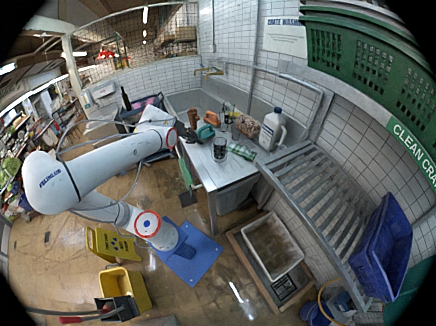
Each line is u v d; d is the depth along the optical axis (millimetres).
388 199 220
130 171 1804
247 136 871
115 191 1561
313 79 200
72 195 148
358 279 173
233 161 736
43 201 98
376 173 322
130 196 1522
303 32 361
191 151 788
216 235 1243
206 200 1510
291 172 871
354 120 371
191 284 910
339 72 164
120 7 1383
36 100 1564
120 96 1309
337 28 99
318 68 207
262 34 573
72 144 2485
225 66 1087
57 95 2469
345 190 498
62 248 865
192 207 1451
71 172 149
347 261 232
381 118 103
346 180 443
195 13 965
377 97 110
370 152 336
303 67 206
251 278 922
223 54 1023
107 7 1005
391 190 249
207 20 927
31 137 1146
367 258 153
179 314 710
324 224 333
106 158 225
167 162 1916
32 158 109
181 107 1738
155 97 1506
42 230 893
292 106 673
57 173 125
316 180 683
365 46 76
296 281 832
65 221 1138
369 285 122
